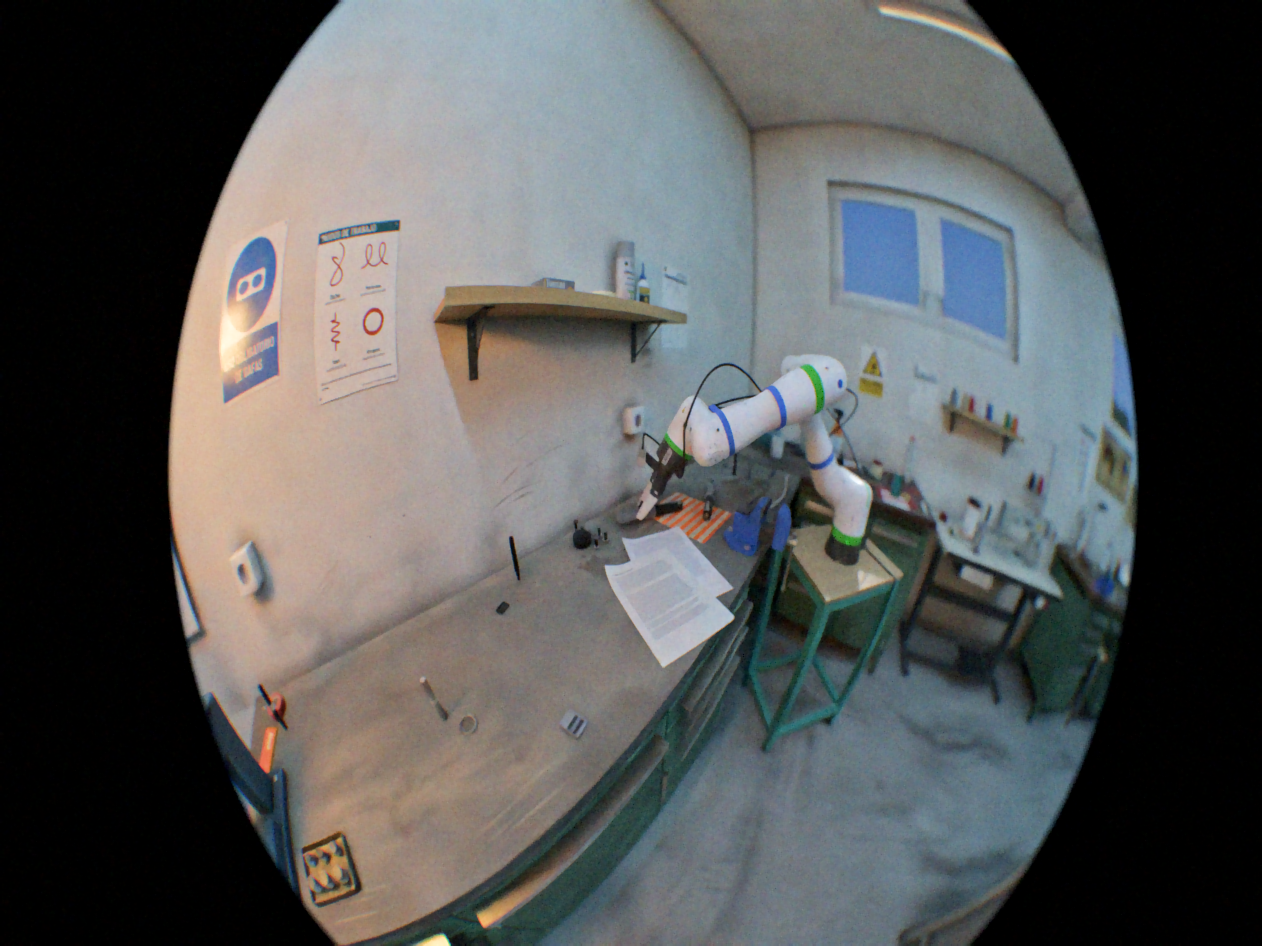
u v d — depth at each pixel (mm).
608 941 359
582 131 598
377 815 129
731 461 1527
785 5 372
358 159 175
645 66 656
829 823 642
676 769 705
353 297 290
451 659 436
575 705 416
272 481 178
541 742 348
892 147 846
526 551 796
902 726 876
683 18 604
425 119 260
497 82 344
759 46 692
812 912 345
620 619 599
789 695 886
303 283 173
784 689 1302
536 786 285
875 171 1014
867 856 437
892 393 1389
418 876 99
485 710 369
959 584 1151
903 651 1254
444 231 419
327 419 294
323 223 168
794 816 724
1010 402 723
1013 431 704
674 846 700
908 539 999
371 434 392
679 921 436
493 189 475
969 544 888
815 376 680
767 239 1701
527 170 524
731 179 1356
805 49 592
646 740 446
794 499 1995
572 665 487
